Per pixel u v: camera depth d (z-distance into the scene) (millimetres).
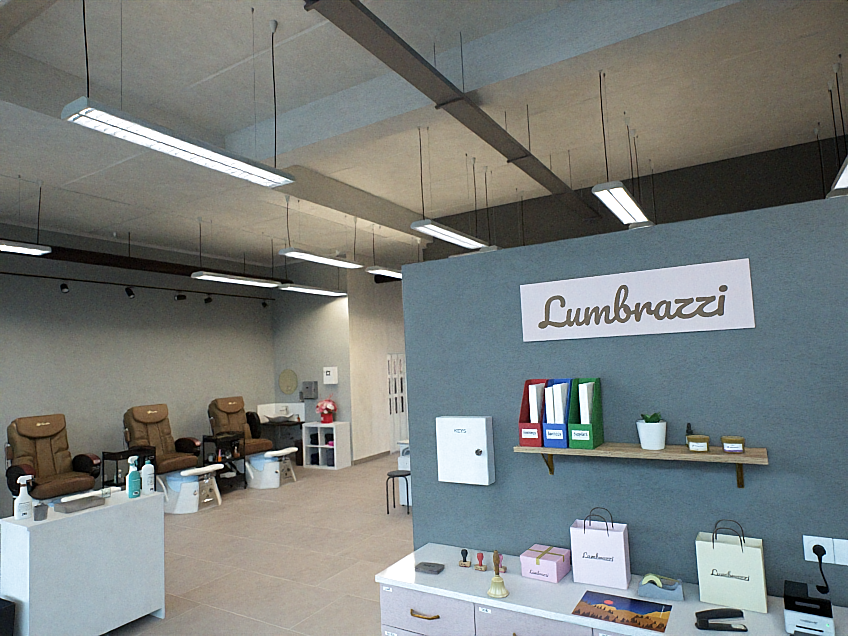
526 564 2187
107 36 3984
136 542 3818
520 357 2459
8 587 3378
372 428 10131
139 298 8443
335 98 4962
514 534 2441
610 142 6428
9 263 6981
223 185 6082
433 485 2669
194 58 4314
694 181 7360
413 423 2743
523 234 8108
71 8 3664
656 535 2135
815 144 6672
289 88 4846
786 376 1934
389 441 10566
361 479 8385
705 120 5931
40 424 6510
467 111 4323
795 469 1910
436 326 2695
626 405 2213
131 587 3764
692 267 2095
